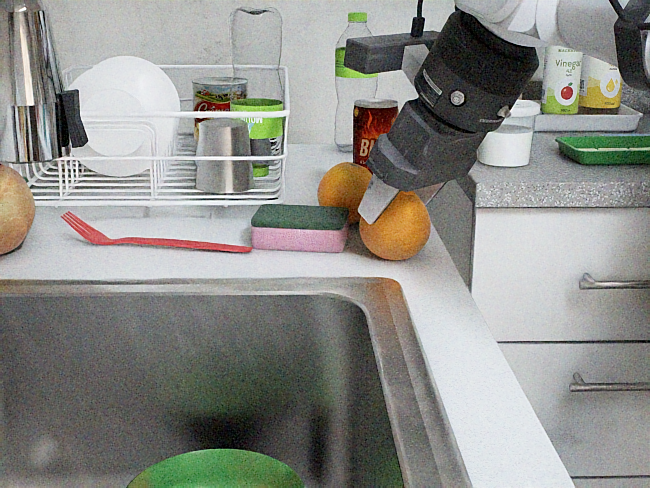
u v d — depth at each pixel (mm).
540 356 1346
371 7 1712
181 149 1331
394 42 856
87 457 873
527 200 1258
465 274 1344
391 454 600
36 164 1326
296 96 1756
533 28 695
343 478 861
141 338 845
